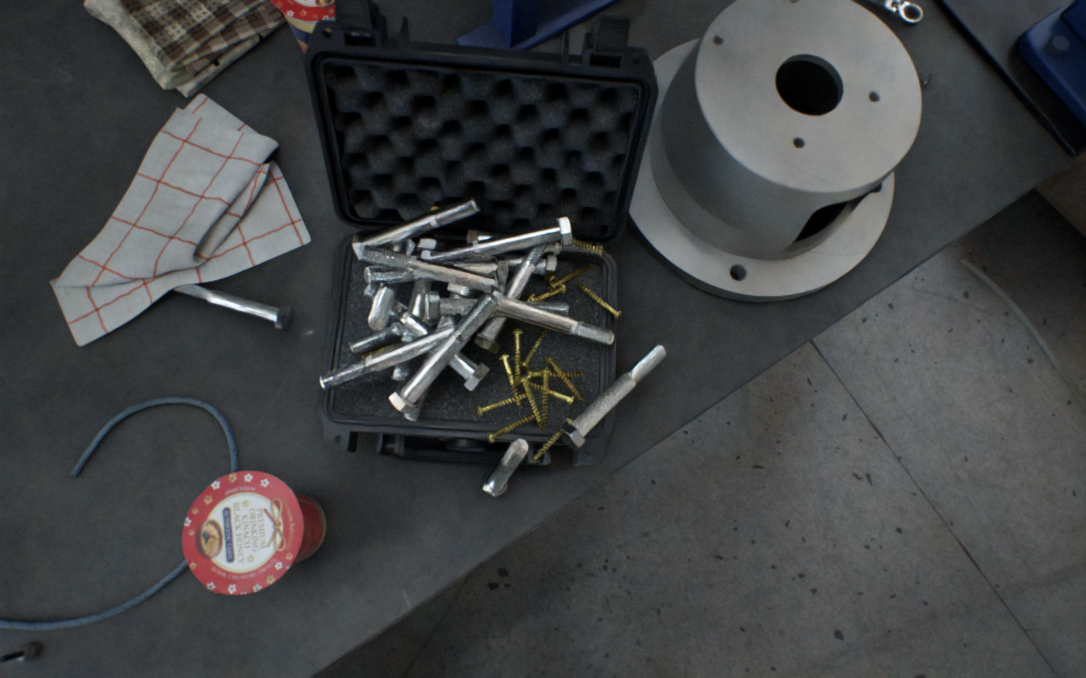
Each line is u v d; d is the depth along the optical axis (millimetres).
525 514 529
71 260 557
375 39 387
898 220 611
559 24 631
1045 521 1410
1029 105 643
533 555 1335
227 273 558
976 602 1362
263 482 418
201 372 541
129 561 504
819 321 582
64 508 511
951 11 662
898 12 658
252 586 404
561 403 481
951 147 632
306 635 499
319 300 561
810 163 479
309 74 397
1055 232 1577
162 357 542
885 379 1465
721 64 495
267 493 417
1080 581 1384
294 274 565
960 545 1388
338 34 376
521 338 491
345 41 382
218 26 587
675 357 567
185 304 554
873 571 1365
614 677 1289
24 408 527
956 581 1370
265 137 577
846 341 1481
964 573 1375
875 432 1435
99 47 606
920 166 625
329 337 482
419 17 633
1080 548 1401
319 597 506
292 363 547
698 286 579
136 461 522
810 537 1374
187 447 527
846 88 496
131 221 564
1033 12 666
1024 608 1365
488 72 392
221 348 547
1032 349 1502
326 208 581
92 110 591
